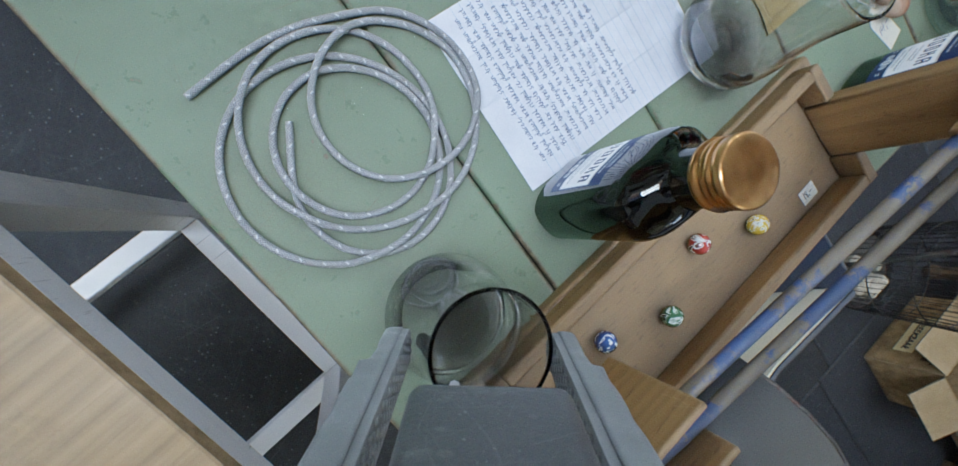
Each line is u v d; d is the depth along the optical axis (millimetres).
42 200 329
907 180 225
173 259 771
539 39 289
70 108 720
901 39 389
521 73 286
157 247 650
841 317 1257
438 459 62
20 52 699
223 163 237
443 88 272
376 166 263
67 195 368
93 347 254
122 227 477
